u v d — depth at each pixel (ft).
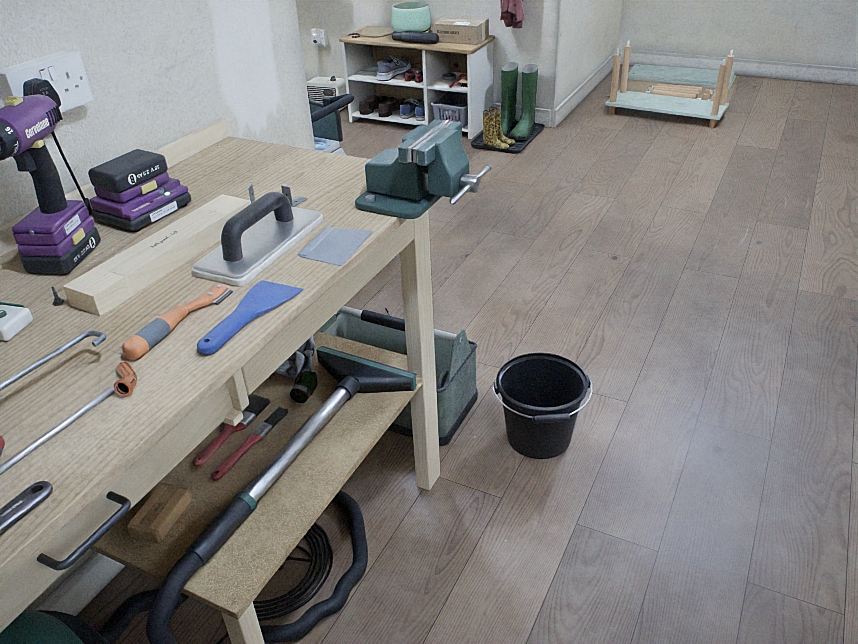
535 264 9.011
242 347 3.225
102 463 2.669
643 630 4.966
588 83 14.085
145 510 4.331
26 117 3.484
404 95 13.712
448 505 5.928
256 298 3.502
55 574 2.760
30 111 3.524
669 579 5.284
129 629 5.123
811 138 11.982
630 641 4.904
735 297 8.243
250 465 4.736
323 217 4.246
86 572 5.213
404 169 4.186
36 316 3.496
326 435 4.939
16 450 2.742
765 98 13.663
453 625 5.051
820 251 9.002
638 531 5.643
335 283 3.981
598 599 5.173
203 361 3.152
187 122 5.179
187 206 4.440
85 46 4.327
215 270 3.678
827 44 13.962
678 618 5.029
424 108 12.824
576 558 5.463
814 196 10.244
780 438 6.403
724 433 6.480
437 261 9.164
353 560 5.423
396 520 5.823
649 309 8.114
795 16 13.957
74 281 3.532
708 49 14.931
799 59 14.300
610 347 7.573
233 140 5.333
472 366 6.658
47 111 3.622
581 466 6.222
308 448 4.843
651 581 5.276
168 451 3.171
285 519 4.359
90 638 3.817
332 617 5.138
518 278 8.757
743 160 11.359
